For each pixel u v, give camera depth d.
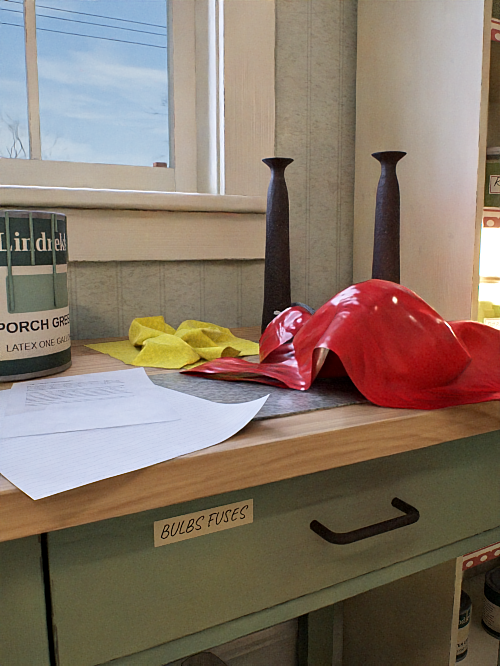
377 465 0.554
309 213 1.169
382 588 1.195
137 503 0.397
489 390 0.590
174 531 0.456
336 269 1.220
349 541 0.495
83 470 0.383
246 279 1.119
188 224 1.028
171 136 1.120
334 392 0.585
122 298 1.005
